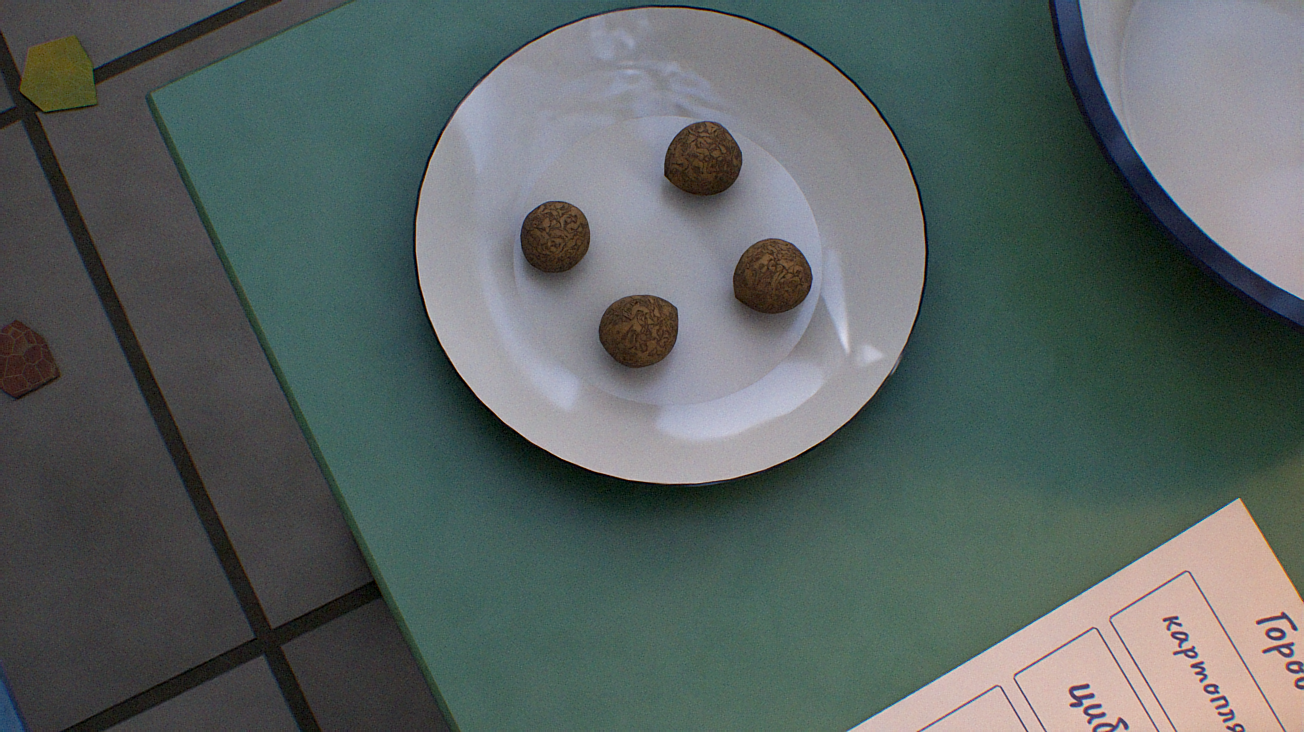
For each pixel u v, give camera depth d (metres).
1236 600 0.906
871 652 0.892
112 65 1.765
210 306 1.704
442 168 0.922
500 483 0.907
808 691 0.886
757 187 0.951
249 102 0.956
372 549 0.896
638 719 0.879
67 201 1.726
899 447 0.921
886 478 0.916
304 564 1.643
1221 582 0.908
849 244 0.937
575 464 0.880
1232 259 0.846
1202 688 0.893
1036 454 0.923
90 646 1.614
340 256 0.935
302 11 1.789
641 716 0.879
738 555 0.903
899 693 0.888
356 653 1.623
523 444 0.913
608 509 0.906
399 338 0.925
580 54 0.947
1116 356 0.939
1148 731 0.886
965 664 0.892
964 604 0.901
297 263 0.933
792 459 0.885
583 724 0.877
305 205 0.942
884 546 0.907
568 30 0.943
